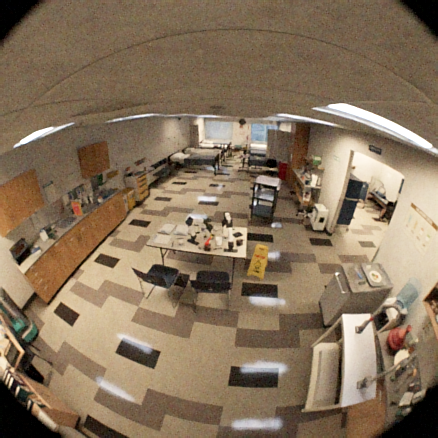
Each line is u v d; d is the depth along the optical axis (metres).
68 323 1.773
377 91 0.299
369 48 0.122
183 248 2.660
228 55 0.326
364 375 0.691
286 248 3.811
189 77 0.554
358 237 4.062
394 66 0.126
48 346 1.222
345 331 1.196
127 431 0.566
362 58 0.166
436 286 0.641
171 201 5.739
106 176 4.339
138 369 1.494
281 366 1.622
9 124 0.307
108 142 4.148
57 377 0.841
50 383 0.662
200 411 1.077
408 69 0.102
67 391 0.727
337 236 4.150
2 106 0.136
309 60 0.277
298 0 0.081
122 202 4.406
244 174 8.395
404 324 0.970
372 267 1.866
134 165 5.648
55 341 1.374
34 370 0.655
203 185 7.012
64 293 2.263
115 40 0.170
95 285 2.624
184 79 0.582
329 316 1.919
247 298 2.700
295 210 5.382
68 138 2.749
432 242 0.950
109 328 1.955
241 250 2.654
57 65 0.159
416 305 0.944
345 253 3.544
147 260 3.382
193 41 0.240
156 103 1.361
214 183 7.226
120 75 0.389
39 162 2.119
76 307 2.099
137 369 1.490
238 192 6.475
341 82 0.362
